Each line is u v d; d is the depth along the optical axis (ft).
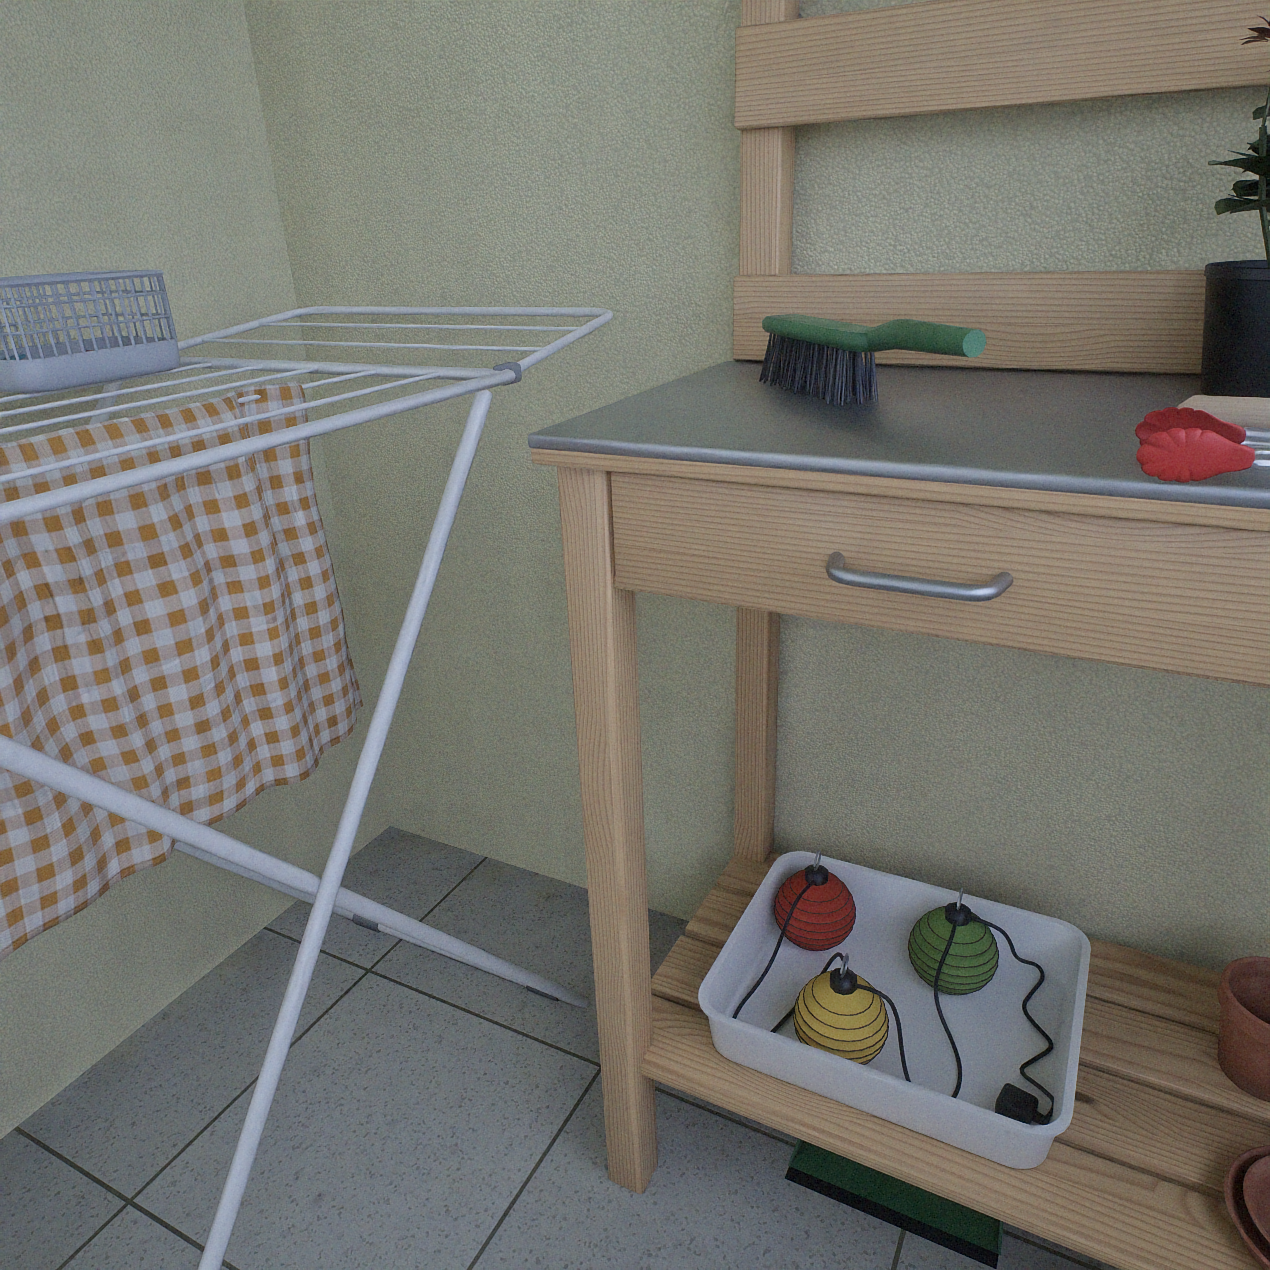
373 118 3.835
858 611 2.141
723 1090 3.095
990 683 3.551
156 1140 3.743
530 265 3.764
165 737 2.468
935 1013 3.345
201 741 2.539
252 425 2.586
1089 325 2.740
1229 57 2.369
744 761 4.004
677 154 3.326
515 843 5.183
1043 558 1.906
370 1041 4.159
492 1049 4.093
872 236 3.135
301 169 4.097
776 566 2.193
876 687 3.780
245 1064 4.069
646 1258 3.245
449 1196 3.480
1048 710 3.487
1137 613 1.863
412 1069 4.012
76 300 2.778
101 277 2.828
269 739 2.743
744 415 2.410
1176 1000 3.369
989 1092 3.038
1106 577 1.864
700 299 3.493
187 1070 4.052
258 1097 2.380
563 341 3.075
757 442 2.119
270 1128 3.773
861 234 3.148
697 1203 3.418
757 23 2.882
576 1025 4.197
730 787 4.328
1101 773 3.487
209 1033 4.235
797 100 2.867
